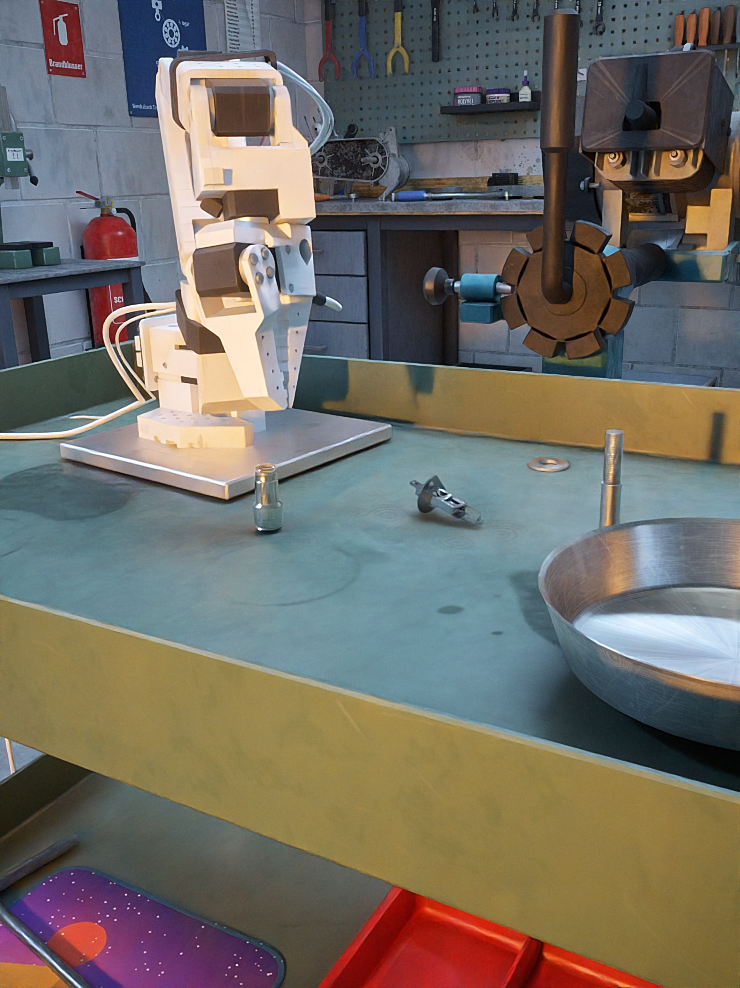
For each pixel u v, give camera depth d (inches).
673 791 8.65
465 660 14.90
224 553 19.45
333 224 126.50
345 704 10.33
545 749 9.22
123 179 118.78
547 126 28.34
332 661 14.98
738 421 24.05
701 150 37.24
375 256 124.57
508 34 131.86
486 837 9.90
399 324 135.08
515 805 9.59
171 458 24.41
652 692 11.66
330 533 20.39
